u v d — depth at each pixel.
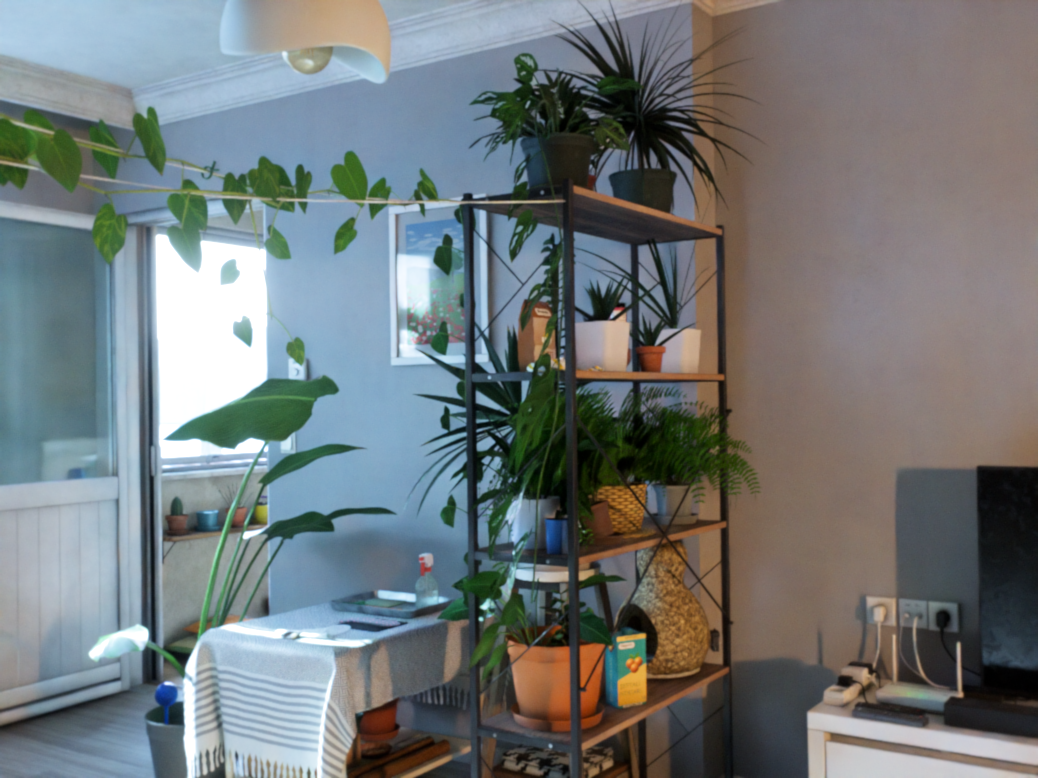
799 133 3.491
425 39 4.067
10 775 3.970
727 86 3.624
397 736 3.847
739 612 3.610
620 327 2.839
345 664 3.129
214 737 3.403
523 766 3.477
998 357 3.170
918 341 3.292
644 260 3.617
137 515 5.194
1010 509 2.987
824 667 3.454
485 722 2.777
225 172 4.727
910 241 3.304
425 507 4.131
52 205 5.056
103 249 1.731
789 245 3.510
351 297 4.331
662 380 3.187
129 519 5.157
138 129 1.872
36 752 4.226
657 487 3.265
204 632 3.634
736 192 3.608
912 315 3.301
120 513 5.039
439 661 3.488
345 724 3.082
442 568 4.087
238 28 1.931
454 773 3.904
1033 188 3.118
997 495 3.005
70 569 4.828
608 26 3.688
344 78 4.329
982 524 3.026
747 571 3.593
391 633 3.364
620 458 2.936
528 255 3.869
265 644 3.287
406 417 4.180
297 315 4.495
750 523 3.587
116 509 5.035
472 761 2.747
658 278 3.589
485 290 3.947
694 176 3.523
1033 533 2.956
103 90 4.794
